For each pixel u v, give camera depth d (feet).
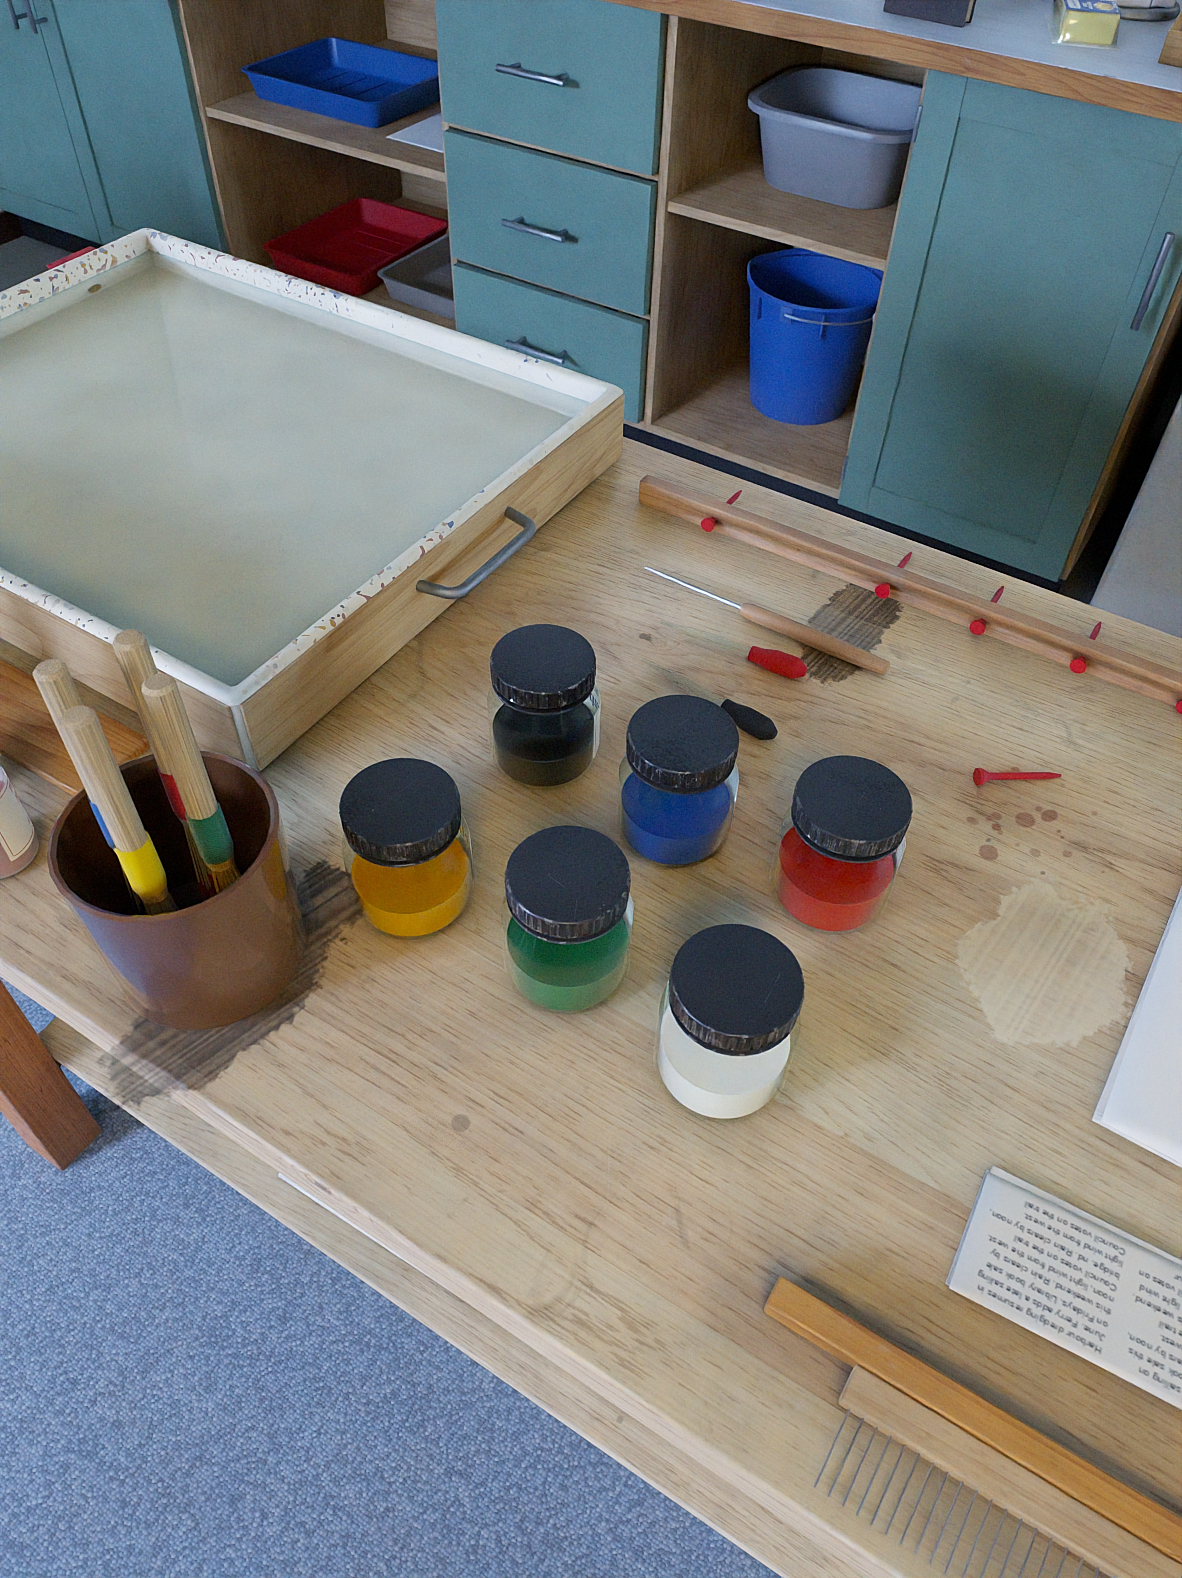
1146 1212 1.703
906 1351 1.512
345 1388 4.071
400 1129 1.760
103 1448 3.919
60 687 1.496
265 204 8.931
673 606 2.625
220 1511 3.805
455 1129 1.763
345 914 2.026
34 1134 4.316
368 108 7.740
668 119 6.332
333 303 3.197
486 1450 3.952
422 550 2.417
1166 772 2.316
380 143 7.700
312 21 8.576
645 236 6.789
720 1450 1.477
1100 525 7.772
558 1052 1.856
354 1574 3.698
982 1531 1.423
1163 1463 1.478
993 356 6.155
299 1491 3.852
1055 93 5.097
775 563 2.744
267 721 2.186
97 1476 3.861
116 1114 4.740
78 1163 4.595
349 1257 3.740
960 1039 1.892
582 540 2.784
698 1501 3.301
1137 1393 1.535
